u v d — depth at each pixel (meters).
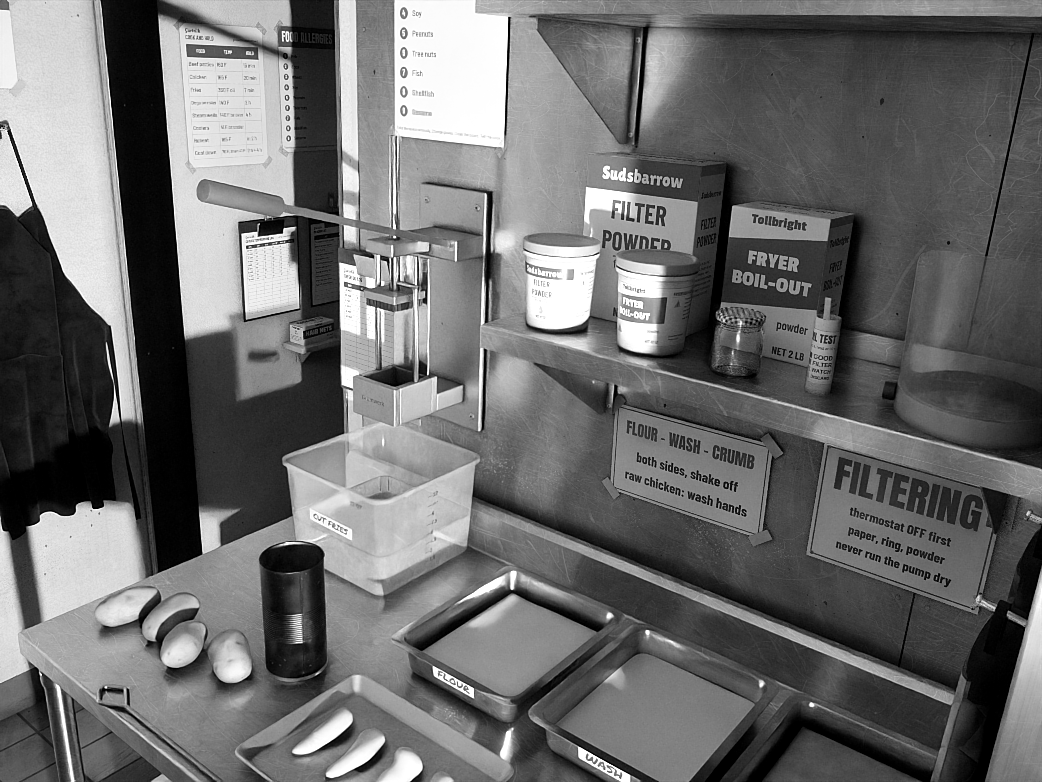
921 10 0.928
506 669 1.469
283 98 2.900
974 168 1.205
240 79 2.763
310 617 1.446
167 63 2.573
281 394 3.184
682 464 1.592
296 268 3.078
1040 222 1.173
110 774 2.467
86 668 1.479
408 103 1.784
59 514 2.572
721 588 1.609
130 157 2.513
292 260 3.056
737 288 1.343
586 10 1.162
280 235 2.992
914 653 1.417
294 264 3.067
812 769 1.286
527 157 1.645
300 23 2.887
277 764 1.295
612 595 1.698
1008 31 1.121
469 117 1.699
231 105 2.759
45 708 2.701
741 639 1.545
